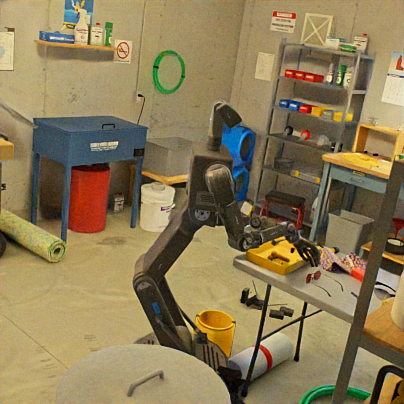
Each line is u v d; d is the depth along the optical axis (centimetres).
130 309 355.0
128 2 476.3
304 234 540.6
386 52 498.4
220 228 522.8
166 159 508.2
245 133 572.7
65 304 349.4
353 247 482.5
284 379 306.1
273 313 371.0
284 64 570.9
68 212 429.0
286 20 561.4
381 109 509.4
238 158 572.6
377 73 506.8
